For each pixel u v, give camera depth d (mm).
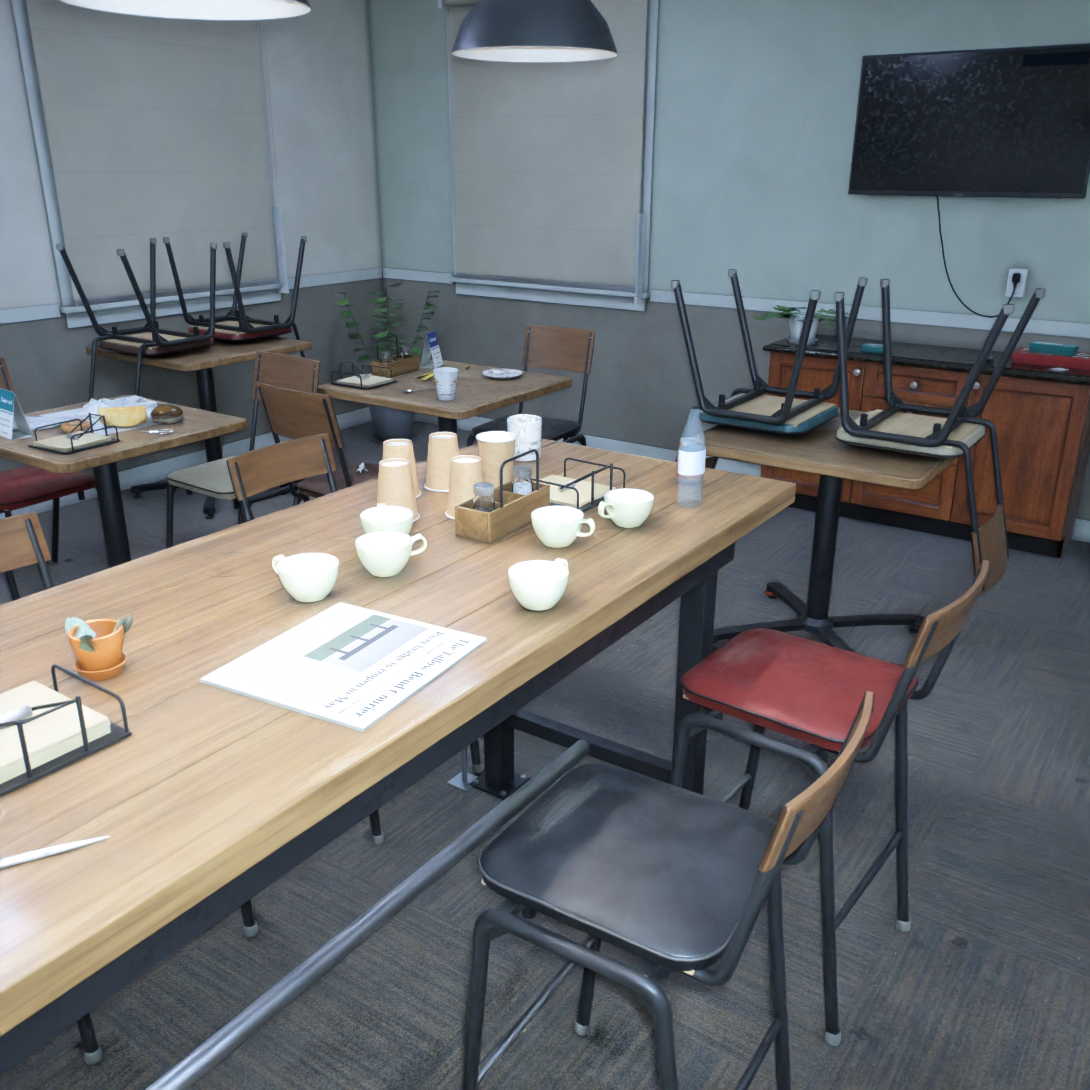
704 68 4975
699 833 1539
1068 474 4237
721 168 5070
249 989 2119
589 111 5332
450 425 4199
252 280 5632
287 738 1282
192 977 2149
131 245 5001
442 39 5751
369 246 6355
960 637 3695
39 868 1048
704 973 1348
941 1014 2068
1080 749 2999
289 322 5102
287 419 3576
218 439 5117
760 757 2945
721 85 4953
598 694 3286
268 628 1581
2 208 4507
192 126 5142
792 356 4748
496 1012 2063
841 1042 2000
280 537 1960
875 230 4748
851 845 2571
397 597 1695
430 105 5923
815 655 2092
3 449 3183
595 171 5413
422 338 6006
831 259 4898
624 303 5572
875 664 2076
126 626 1441
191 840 1091
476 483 1955
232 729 1302
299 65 5652
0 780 1180
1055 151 4189
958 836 2609
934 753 2972
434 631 1562
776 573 4257
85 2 1321
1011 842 2588
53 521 4207
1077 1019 2060
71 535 4640
